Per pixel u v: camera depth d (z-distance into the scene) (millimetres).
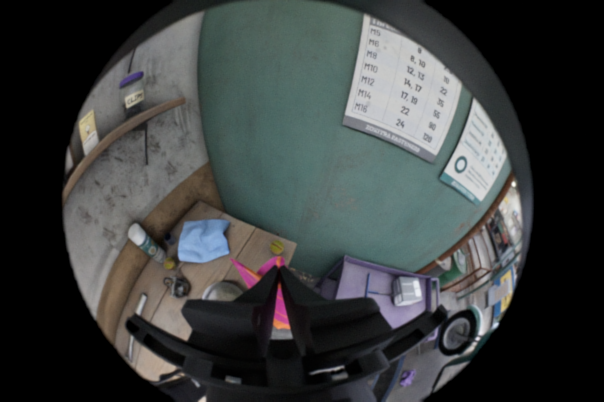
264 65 293
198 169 597
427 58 121
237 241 532
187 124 434
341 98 309
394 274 590
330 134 389
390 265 707
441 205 366
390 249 616
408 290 451
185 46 191
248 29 201
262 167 560
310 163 478
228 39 228
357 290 538
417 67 158
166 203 457
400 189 410
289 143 453
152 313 223
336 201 545
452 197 325
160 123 310
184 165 504
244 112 421
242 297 59
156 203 403
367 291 523
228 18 156
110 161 156
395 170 379
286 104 367
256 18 168
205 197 707
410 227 487
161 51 122
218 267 444
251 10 139
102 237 139
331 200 551
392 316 431
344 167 443
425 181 351
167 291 317
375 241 615
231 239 534
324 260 896
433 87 170
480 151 170
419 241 513
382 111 283
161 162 381
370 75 233
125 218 256
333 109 337
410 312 427
